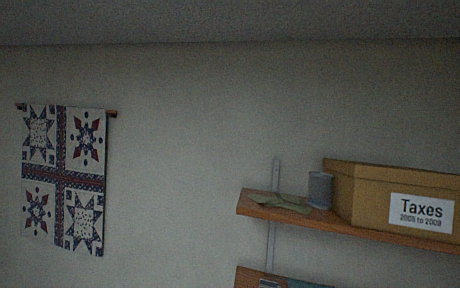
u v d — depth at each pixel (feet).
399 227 1.512
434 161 2.150
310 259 2.450
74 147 3.176
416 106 2.183
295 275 2.492
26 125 3.401
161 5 2.069
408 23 1.960
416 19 1.894
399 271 2.234
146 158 2.967
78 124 3.141
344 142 2.351
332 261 2.393
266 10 1.982
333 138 2.378
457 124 2.101
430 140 2.157
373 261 2.293
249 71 2.601
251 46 2.592
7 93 3.618
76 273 3.291
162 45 2.889
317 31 2.243
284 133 2.507
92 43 3.167
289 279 2.344
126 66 3.032
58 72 3.340
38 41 3.304
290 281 2.318
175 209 2.865
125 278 3.071
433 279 2.162
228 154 2.677
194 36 2.628
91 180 3.124
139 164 2.995
